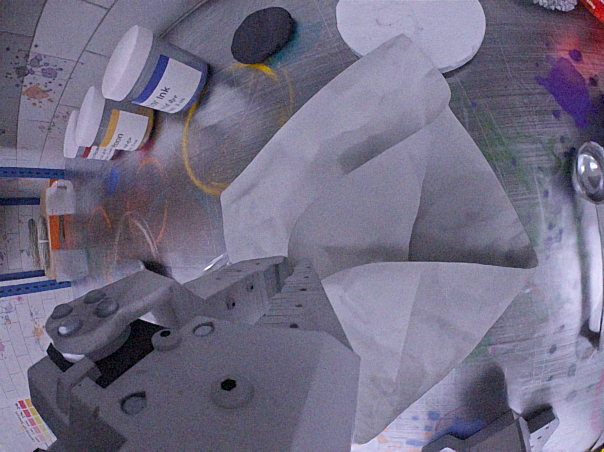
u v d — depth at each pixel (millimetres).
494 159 113
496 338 111
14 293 430
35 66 190
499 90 106
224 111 204
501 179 111
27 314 751
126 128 229
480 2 99
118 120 215
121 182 310
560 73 79
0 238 663
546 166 95
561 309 89
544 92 89
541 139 96
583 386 66
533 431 74
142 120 243
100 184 363
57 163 594
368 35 129
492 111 110
